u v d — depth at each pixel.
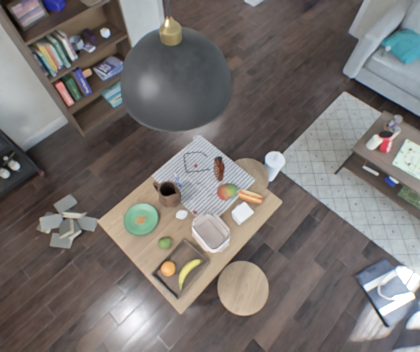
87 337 2.000
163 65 0.611
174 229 1.579
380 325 2.037
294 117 2.901
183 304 1.405
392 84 2.728
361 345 1.980
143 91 0.633
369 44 2.601
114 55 2.738
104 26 2.426
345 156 2.681
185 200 1.658
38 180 2.566
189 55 0.617
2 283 2.164
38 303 2.100
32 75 2.306
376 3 3.099
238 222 1.553
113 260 2.243
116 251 2.276
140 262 1.497
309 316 2.063
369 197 2.489
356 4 3.775
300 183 2.550
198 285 1.445
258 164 2.117
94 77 2.604
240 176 1.731
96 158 2.673
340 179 2.570
